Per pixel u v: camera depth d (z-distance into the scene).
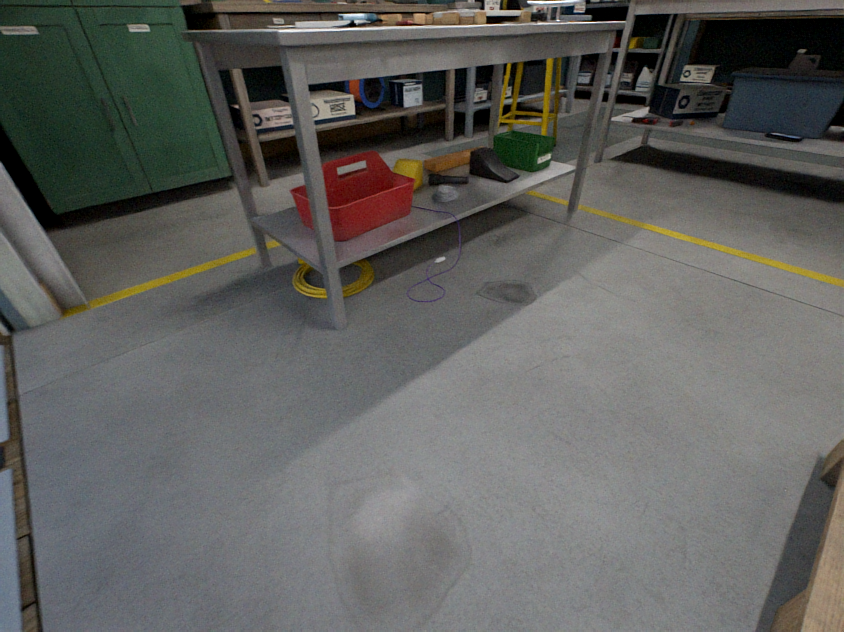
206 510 0.760
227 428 0.915
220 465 0.838
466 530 0.722
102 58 1.669
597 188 2.176
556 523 0.730
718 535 0.708
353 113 2.565
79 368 1.085
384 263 1.533
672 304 1.282
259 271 1.499
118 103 1.763
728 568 0.666
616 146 2.889
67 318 1.275
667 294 1.329
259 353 1.123
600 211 1.913
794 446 0.852
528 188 1.624
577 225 1.788
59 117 1.660
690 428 0.894
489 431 0.896
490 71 3.862
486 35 1.073
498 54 1.161
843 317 1.213
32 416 0.953
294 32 0.758
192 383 1.032
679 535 0.709
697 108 2.390
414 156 2.761
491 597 0.638
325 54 0.836
